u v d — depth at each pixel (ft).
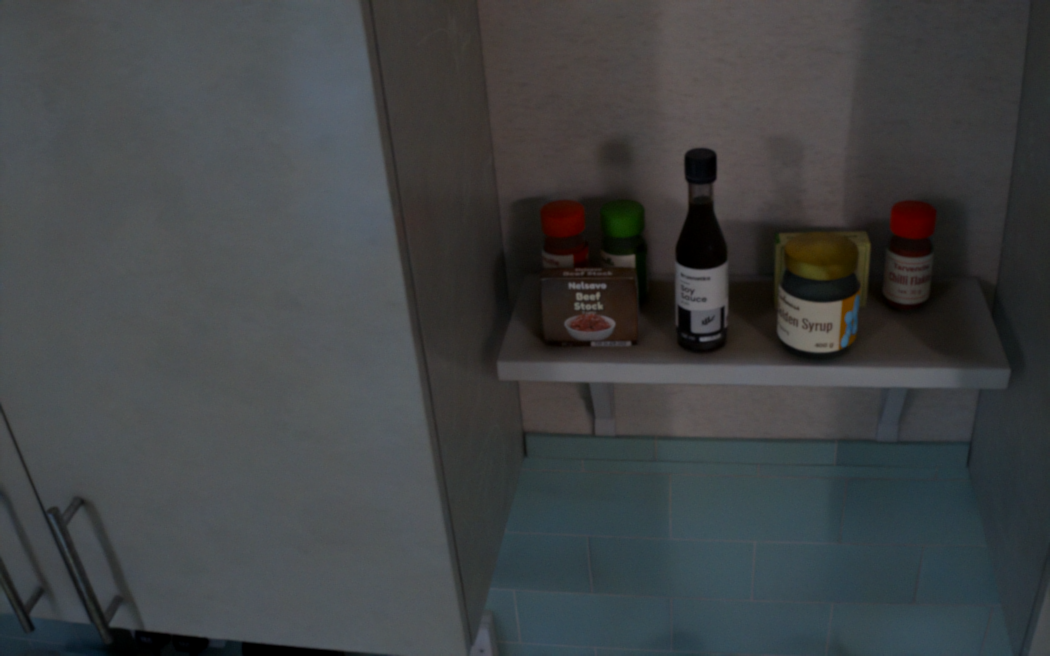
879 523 4.071
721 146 3.420
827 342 3.094
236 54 2.375
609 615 4.553
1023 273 3.148
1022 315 3.157
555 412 4.072
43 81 2.484
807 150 3.378
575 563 4.423
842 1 3.115
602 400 3.908
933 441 3.864
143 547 3.285
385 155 2.462
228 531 3.178
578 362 3.260
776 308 3.422
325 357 2.777
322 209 2.550
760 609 4.402
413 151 2.658
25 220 2.706
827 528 4.123
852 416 3.871
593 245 3.679
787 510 4.106
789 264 3.055
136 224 2.657
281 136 2.466
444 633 3.258
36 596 3.455
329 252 2.609
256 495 3.079
